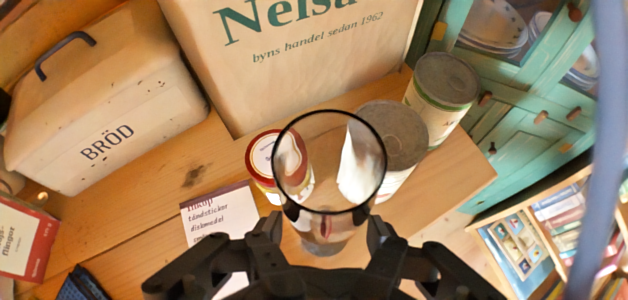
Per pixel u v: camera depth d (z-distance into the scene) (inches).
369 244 6.59
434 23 16.24
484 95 19.86
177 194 13.65
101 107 10.71
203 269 4.31
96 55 10.75
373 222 6.35
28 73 11.27
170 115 13.66
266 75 11.54
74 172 12.46
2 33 9.81
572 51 13.02
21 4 7.58
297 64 11.83
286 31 9.96
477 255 42.07
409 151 9.44
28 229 10.55
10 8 7.66
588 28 10.87
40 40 12.37
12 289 10.33
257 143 11.07
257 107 13.18
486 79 18.90
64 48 11.54
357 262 11.78
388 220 12.52
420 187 13.11
